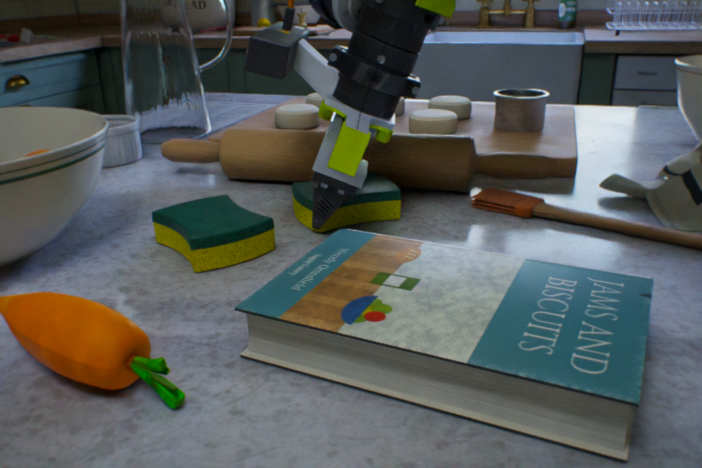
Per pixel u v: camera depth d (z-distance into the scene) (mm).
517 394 301
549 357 301
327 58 2382
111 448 298
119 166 756
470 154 608
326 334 340
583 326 326
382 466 283
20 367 363
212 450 295
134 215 595
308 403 326
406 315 341
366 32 492
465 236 530
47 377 353
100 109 2700
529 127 781
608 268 467
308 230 550
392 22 482
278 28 527
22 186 431
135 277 470
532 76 2143
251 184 678
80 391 340
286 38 486
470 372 308
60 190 461
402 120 858
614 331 321
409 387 327
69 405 329
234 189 663
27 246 479
